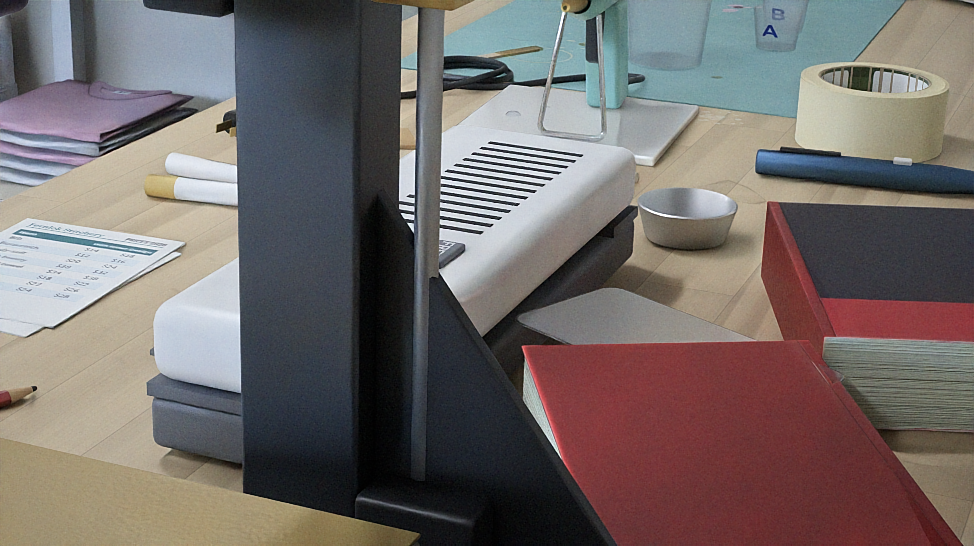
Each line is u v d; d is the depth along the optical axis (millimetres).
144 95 2532
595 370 766
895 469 685
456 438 533
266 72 505
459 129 1015
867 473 681
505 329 846
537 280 864
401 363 533
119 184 1134
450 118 1305
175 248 1019
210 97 2635
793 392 750
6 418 806
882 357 812
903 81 1287
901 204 1146
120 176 1149
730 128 1304
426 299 522
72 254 1004
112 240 1028
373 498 533
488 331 843
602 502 652
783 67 1480
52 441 786
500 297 818
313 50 497
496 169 943
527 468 527
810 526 640
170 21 2620
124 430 799
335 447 537
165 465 768
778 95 1392
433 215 513
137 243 1024
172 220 1071
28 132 2350
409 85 1392
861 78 1298
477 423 529
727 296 980
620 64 1297
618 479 670
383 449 545
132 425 804
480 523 527
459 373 526
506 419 525
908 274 889
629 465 681
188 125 1266
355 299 518
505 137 1002
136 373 858
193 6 507
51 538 467
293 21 496
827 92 1229
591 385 750
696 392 747
